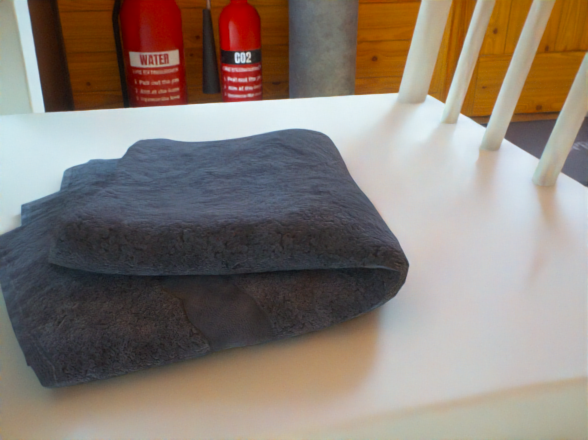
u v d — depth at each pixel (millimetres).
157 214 256
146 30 1560
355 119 514
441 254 305
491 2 469
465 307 263
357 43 1880
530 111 2127
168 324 227
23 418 206
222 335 226
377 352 236
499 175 399
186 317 231
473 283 281
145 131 488
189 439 197
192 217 251
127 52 1608
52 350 213
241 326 229
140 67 1604
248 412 208
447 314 259
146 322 227
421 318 256
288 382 221
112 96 1814
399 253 245
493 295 271
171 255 241
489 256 303
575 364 229
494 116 436
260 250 244
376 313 260
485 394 216
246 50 1648
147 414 207
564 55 2058
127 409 209
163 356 221
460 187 382
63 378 211
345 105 554
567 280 282
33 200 368
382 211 351
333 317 242
